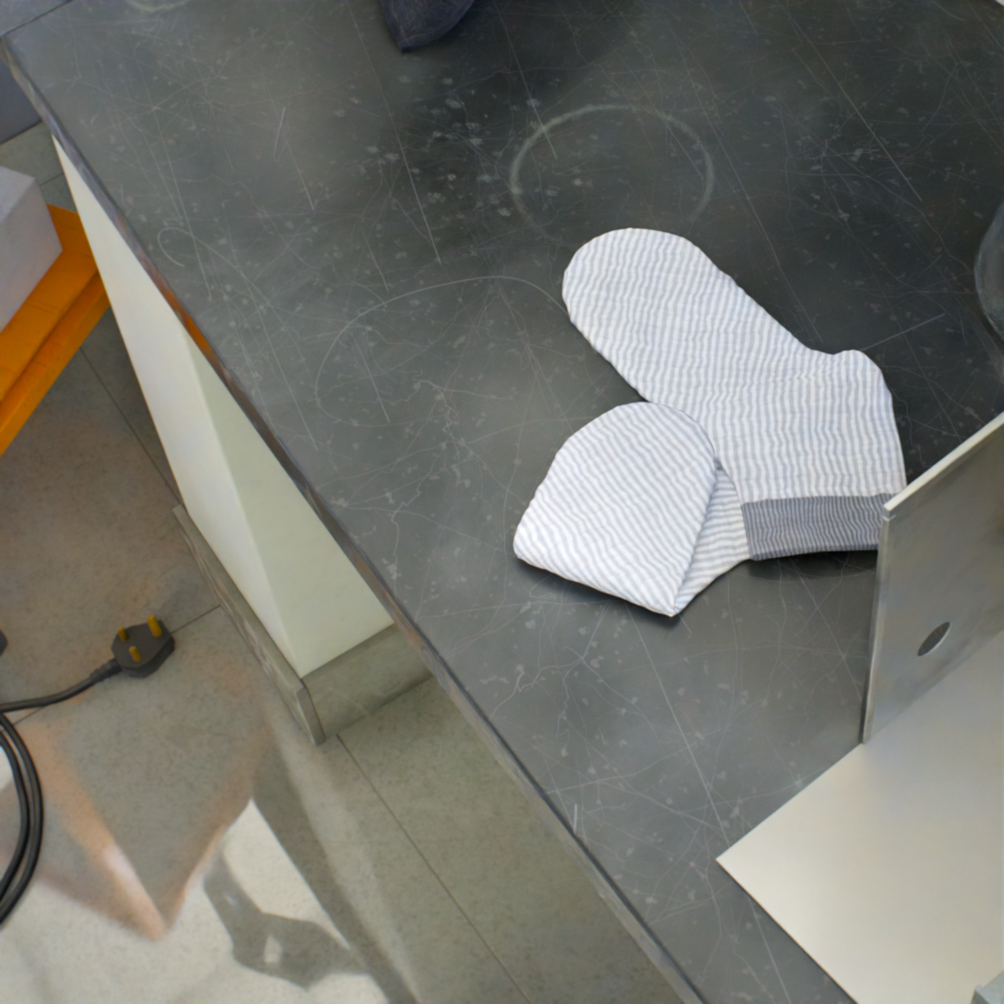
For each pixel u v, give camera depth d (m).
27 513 1.935
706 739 0.917
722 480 0.998
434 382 1.044
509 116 1.160
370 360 1.053
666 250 1.090
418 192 1.125
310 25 1.211
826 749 0.913
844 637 0.949
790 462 1.000
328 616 1.675
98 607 1.868
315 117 1.163
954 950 0.849
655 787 0.902
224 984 1.637
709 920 0.862
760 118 1.156
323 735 1.773
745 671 0.938
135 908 1.679
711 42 1.195
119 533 1.920
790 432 1.008
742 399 1.022
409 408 1.034
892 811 0.891
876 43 1.192
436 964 1.651
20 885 1.681
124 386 2.029
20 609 1.867
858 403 1.016
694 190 1.122
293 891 1.692
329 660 1.720
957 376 1.041
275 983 1.639
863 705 0.885
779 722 0.922
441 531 0.988
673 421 1.015
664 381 1.037
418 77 1.181
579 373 1.046
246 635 1.798
